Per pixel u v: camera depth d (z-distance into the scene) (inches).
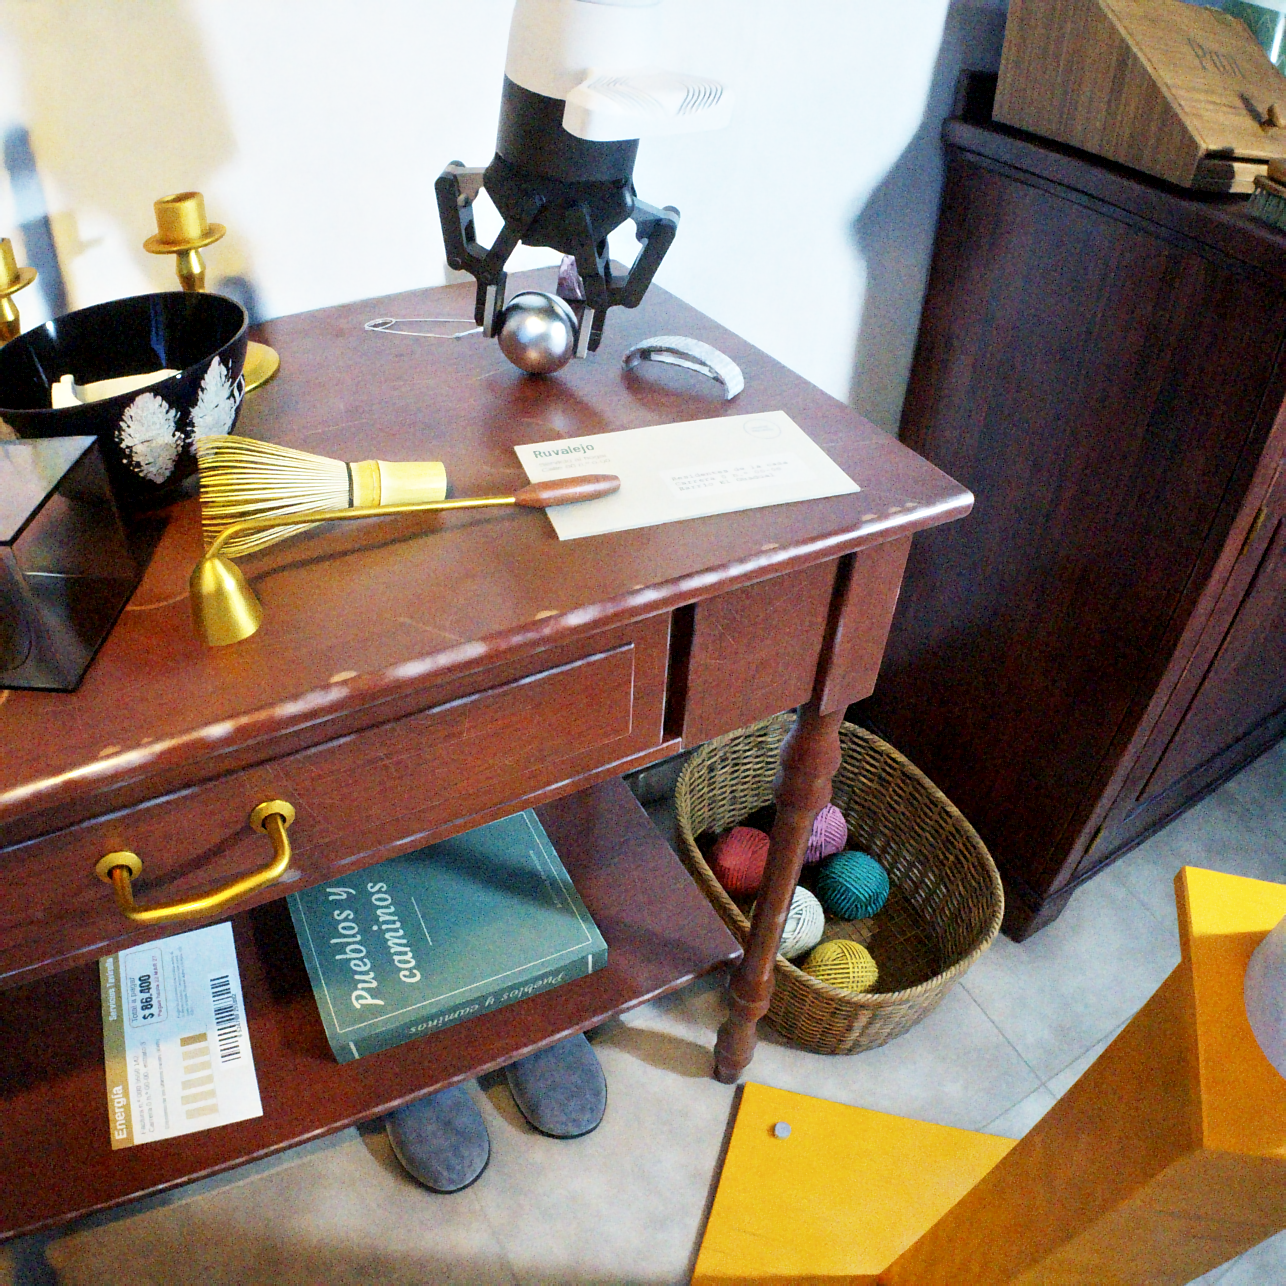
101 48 19.64
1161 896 45.22
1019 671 38.88
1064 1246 16.36
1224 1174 12.95
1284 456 26.57
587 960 32.86
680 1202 34.32
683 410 21.44
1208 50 27.01
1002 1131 36.13
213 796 15.54
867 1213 33.32
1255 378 25.08
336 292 27.03
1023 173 30.18
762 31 27.69
